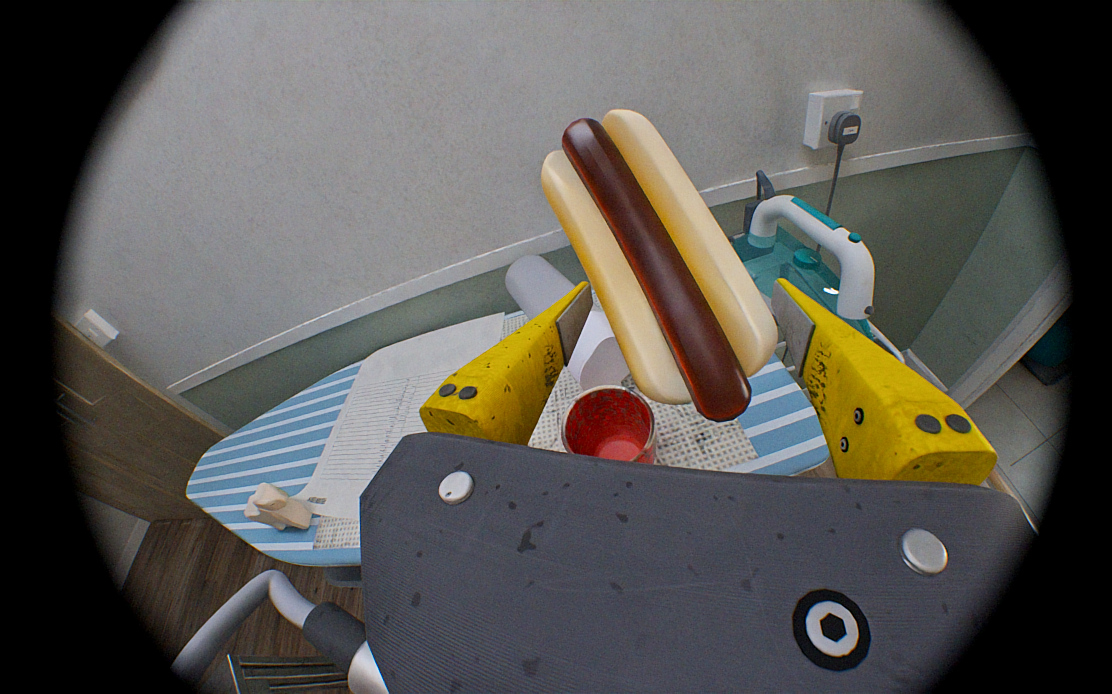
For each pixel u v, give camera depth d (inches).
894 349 12.88
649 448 9.32
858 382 2.23
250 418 30.03
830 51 13.33
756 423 12.33
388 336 24.64
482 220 19.18
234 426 30.79
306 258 18.76
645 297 5.26
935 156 17.73
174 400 26.26
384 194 16.99
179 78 9.85
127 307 17.64
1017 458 26.24
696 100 15.44
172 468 37.87
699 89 15.01
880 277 27.32
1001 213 21.48
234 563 47.28
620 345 5.32
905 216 22.09
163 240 15.22
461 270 21.18
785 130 16.80
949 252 25.90
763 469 11.03
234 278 18.51
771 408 12.54
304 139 13.90
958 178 19.39
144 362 21.87
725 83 14.81
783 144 17.46
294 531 14.06
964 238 24.62
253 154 13.65
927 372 36.39
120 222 13.41
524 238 20.48
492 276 22.17
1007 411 30.30
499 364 3.24
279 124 13.03
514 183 17.84
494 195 18.18
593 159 5.19
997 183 19.72
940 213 22.06
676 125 16.39
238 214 15.66
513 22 12.08
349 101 13.20
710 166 18.30
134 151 11.18
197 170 13.21
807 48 13.31
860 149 17.73
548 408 15.72
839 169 18.54
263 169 14.35
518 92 14.41
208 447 34.75
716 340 4.40
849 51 13.23
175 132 11.47
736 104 15.65
